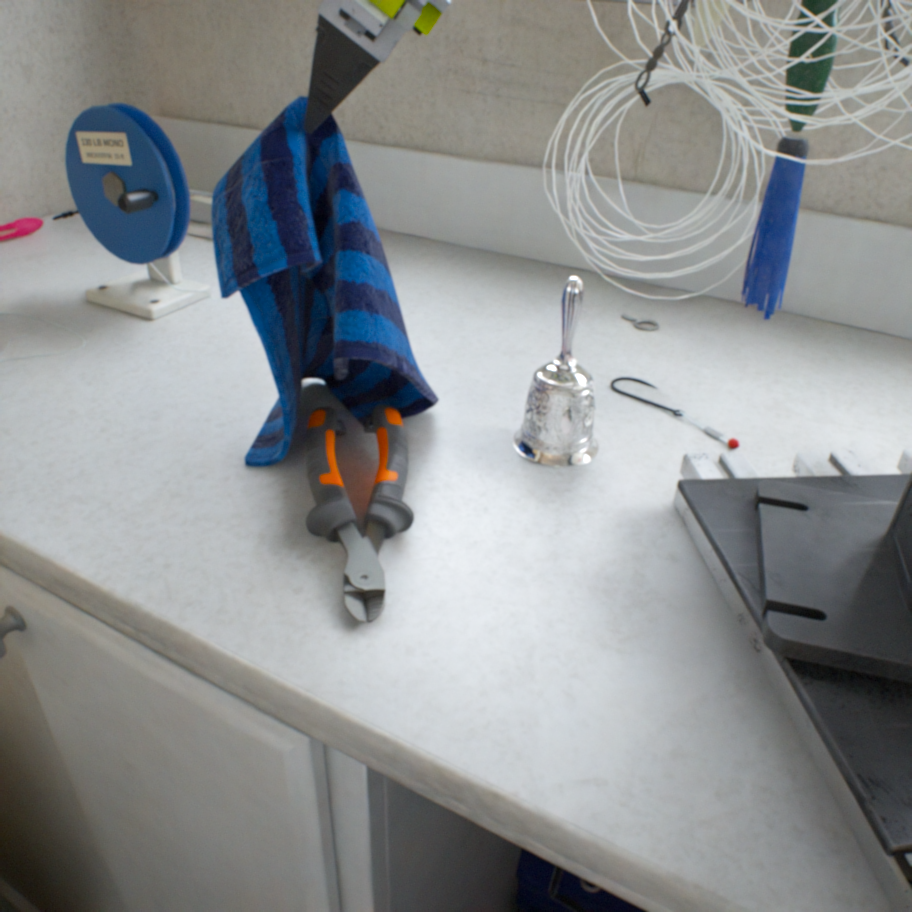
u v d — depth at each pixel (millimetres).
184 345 690
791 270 787
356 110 970
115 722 488
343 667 376
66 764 582
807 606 341
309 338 577
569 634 400
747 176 781
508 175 894
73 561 435
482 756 335
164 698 432
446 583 431
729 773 331
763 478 448
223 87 1055
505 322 758
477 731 347
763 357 709
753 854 299
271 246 428
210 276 846
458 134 917
